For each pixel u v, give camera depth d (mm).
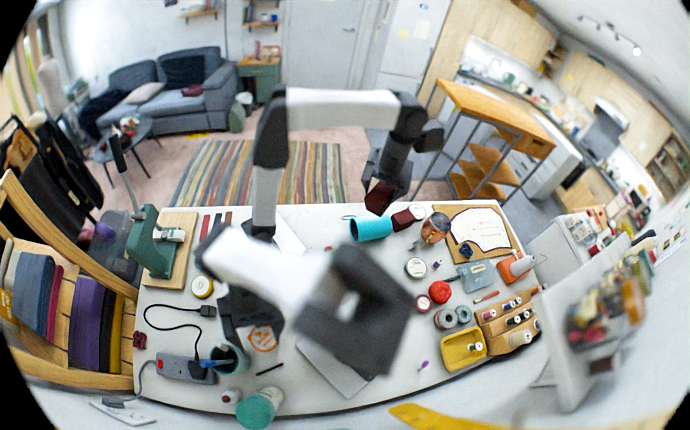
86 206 649
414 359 500
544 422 111
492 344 508
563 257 647
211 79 1640
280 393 372
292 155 2007
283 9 1826
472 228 830
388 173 500
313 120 326
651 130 991
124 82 1467
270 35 2047
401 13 1652
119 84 1447
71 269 196
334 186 1858
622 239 332
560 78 2270
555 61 2438
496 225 871
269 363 430
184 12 1370
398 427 264
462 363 483
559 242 673
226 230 266
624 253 268
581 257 567
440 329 566
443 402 336
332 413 402
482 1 1531
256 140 312
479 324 577
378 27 2089
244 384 377
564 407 106
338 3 1897
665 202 963
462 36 1903
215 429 229
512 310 617
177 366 326
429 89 2462
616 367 85
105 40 1060
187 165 1679
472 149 1845
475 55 2602
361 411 397
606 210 1038
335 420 348
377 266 185
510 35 2041
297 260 188
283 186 1750
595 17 814
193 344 400
